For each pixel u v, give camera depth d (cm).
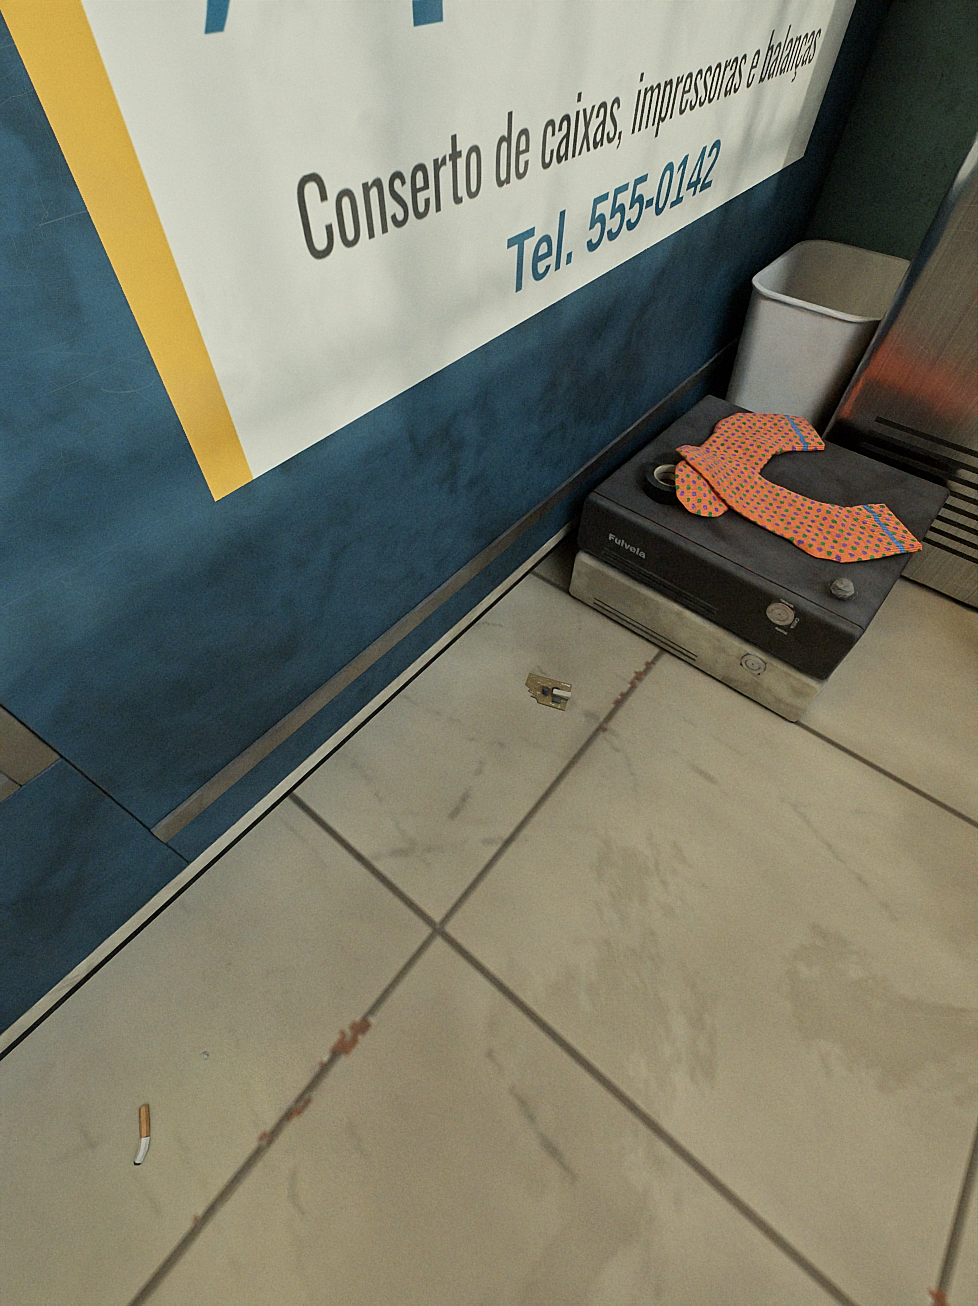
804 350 78.1
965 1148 48.8
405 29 29.8
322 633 49.9
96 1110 49.8
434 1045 52.7
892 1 75.1
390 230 35.1
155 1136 48.8
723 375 98.7
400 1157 48.2
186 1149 48.3
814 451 76.7
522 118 38.5
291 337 33.6
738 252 77.2
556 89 39.4
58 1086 50.8
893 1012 54.5
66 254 24.0
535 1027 53.6
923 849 63.5
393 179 33.5
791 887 61.1
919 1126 49.6
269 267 30.6
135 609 34.8
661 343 73.1
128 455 30.0
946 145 79.7
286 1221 45.8
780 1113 50.0
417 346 41.5
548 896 60.4
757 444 75.2
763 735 71.7
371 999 54.8
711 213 65.8
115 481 30.2
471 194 38.4
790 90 65.3
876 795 67.2
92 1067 51.6
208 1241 45.1
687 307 73.6
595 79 41.7
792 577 63.1
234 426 33.7
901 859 62.9
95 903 45.1
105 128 22.9
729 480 69.8
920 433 73.2
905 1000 55.1
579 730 71.9
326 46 27.4
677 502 69.7
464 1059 52.1
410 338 40.6
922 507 70.1
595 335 59.8
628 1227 45.8
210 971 56.1
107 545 31.5
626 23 41.3
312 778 67.9
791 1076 51.6
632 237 55.7
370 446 43.0
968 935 58.5
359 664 56.0
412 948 57.4
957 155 79.6
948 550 79.4
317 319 34.3
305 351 34.8
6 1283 43.7
